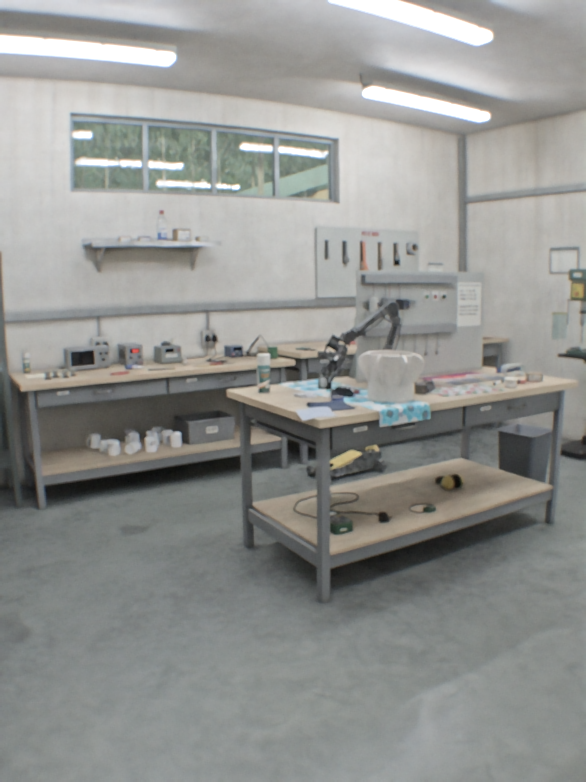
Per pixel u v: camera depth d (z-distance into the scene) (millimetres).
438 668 2319
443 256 6444
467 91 4813
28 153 4260
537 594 2861
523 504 3556
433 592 2940
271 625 2676
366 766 1803
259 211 5296
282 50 3952
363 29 3580
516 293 6064
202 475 4853
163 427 5137
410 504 3446
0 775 1698
